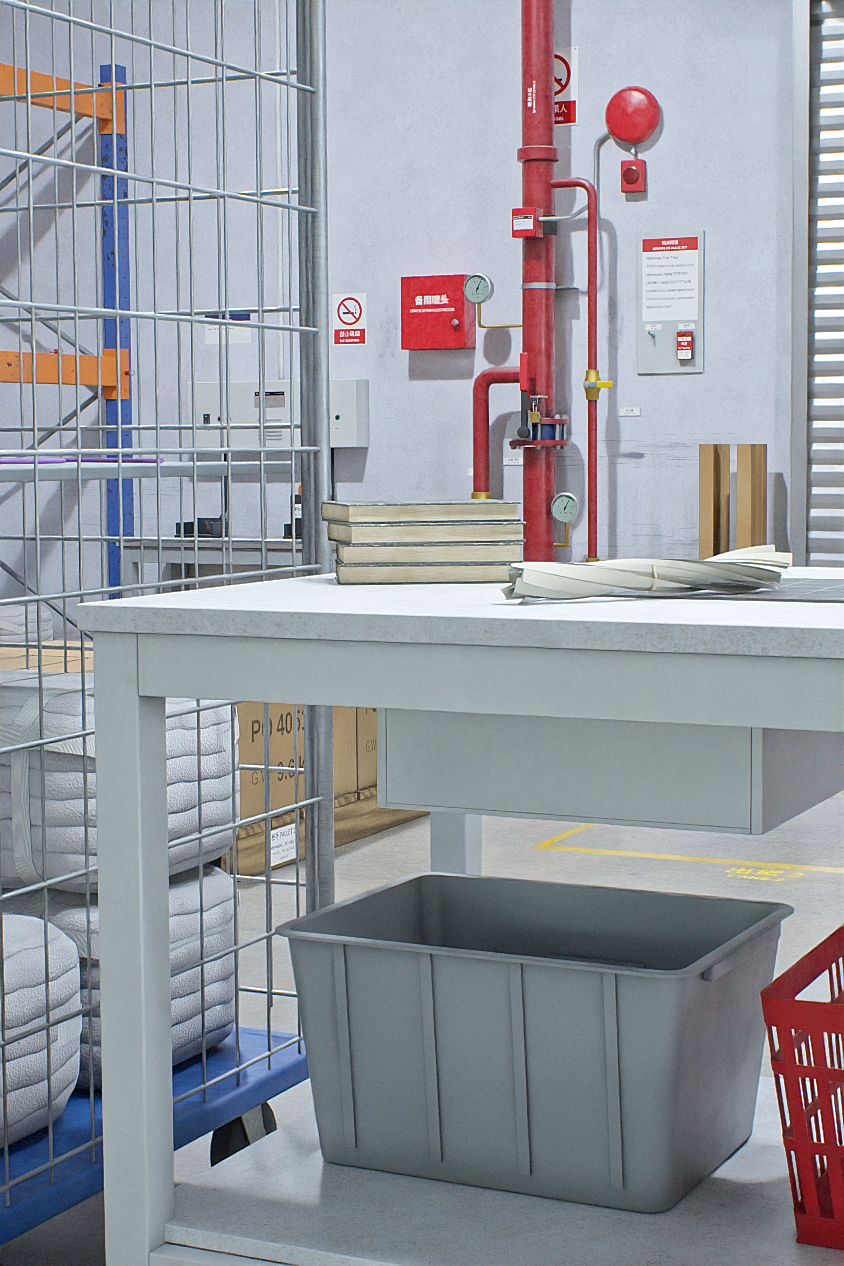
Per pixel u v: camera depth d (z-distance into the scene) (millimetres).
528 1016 2151
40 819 2597
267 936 2728
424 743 2292
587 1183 2155
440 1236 2082
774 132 7370
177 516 8506
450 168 7892
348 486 8173
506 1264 2010
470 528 2309
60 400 3005
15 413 8796
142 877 2066
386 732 2312
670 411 7607
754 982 2293
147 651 2040
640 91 7503
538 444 7564
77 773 2579
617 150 7615
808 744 2279
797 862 5066
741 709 1795
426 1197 2190
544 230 7544
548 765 2233
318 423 2811
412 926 2521
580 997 2122
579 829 5515
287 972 4047
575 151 7682
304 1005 2269
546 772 2235
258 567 8367
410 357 8021
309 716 2868
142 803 2061
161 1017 2103
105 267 8393
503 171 7805
